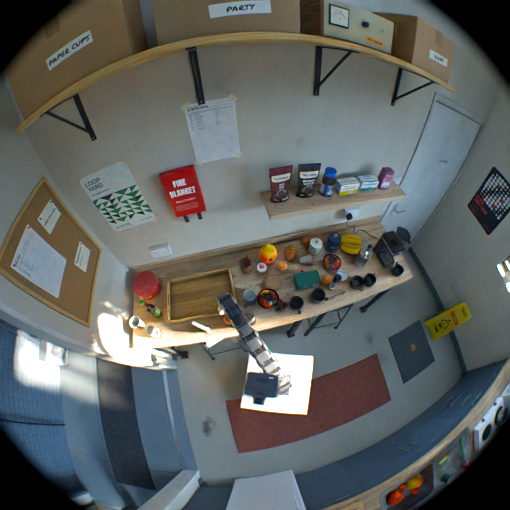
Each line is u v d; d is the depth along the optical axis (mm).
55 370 1553
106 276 1109
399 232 1141
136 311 1269
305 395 1023
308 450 1259
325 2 236
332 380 1660
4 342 892
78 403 1425
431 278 2044
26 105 217
